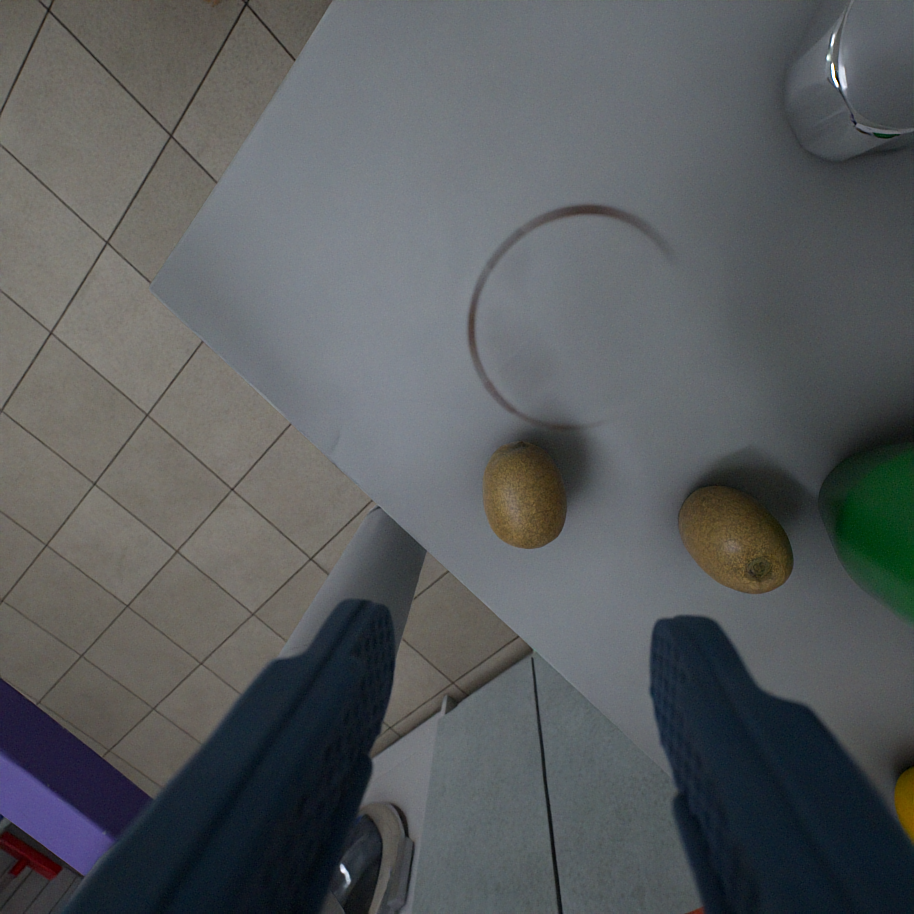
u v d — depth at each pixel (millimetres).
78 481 1328
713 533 196
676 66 179
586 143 190
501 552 255
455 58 185
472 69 186
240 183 207
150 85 990
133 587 1434
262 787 59
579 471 235
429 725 1437
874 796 54
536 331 215
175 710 1589
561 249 203
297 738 66
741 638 257
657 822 705
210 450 1254
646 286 204
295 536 1315
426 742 1382
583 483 237
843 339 204
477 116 190
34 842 1806
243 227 213
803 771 57
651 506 237
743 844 52
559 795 861
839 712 266
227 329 230
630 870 687
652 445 227
